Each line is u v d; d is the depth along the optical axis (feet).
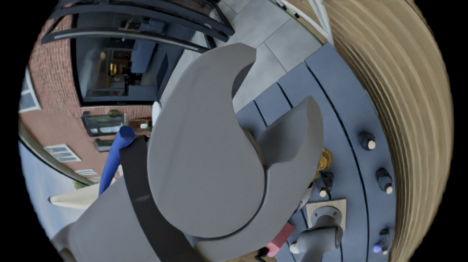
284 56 2.991
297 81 1.202
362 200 0.755
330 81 0.980
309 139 0.216
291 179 0.174
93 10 0.903
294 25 2.646
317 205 1.060
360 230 0.683
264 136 0.417
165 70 8.786
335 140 0.991
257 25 3.392
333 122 0.998
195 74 0.184
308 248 0.648
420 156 0.297
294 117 0.294
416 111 0.301
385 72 0.592
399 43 0.226
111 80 23.249
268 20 3.118
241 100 4.046
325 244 0.594
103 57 12.991
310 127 0.232
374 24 0.357
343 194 0.907
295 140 0.239
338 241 0.563
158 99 10.051
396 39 0.234
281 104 1.344
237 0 3.794
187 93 0.169
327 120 1.036
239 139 0.170
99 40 8.134
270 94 1.421
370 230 0.592
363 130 0.803
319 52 1.002
